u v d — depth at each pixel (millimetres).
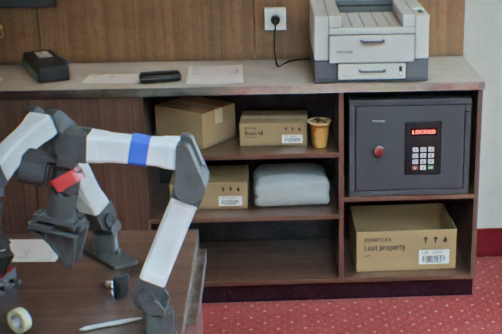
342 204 4002
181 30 4158
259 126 3993
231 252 4357
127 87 3792
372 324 3964
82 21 4123
